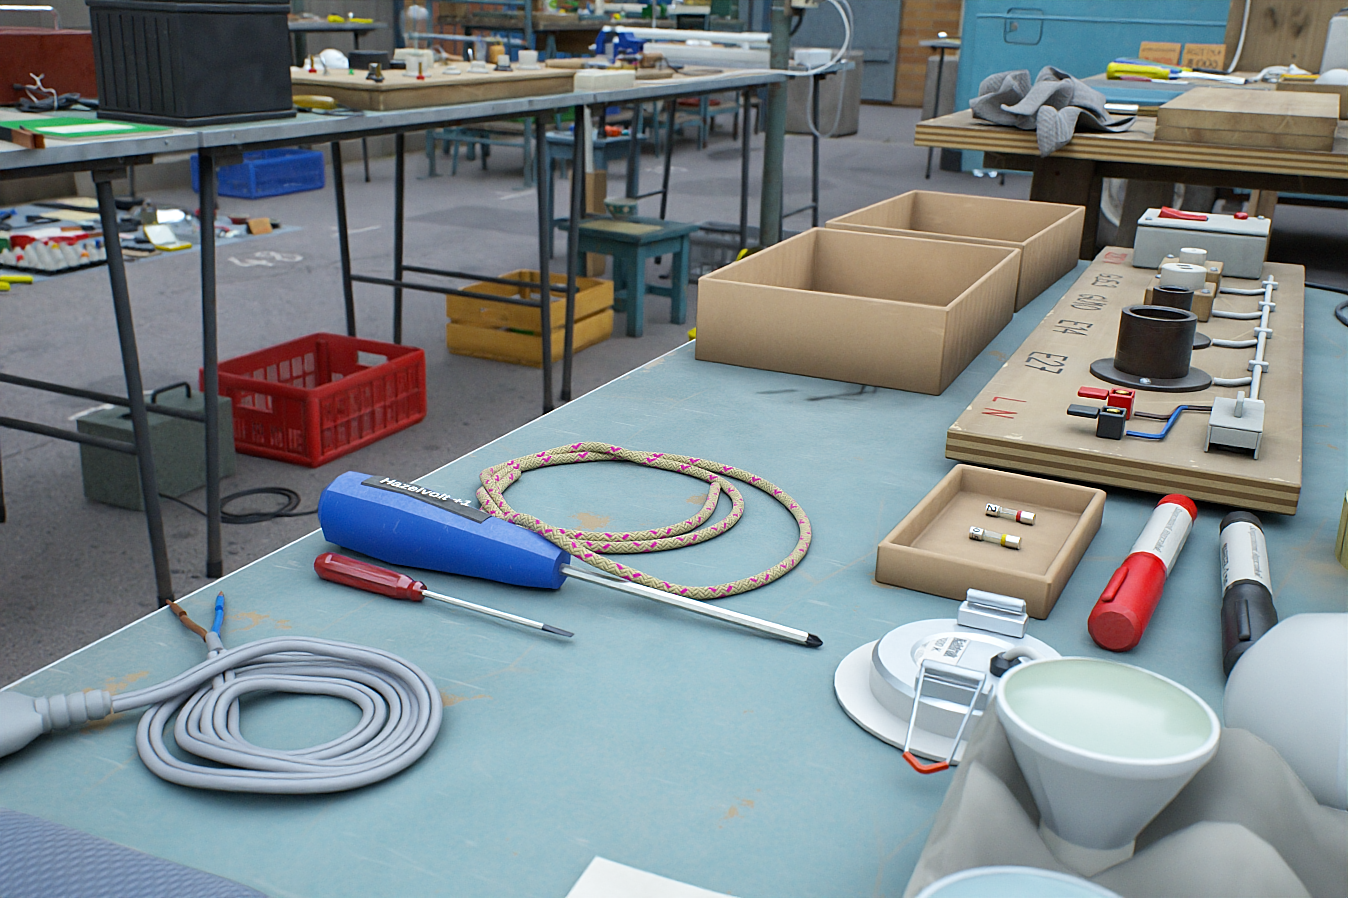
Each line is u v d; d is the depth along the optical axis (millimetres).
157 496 2076
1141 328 713
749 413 718
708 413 716
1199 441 628
